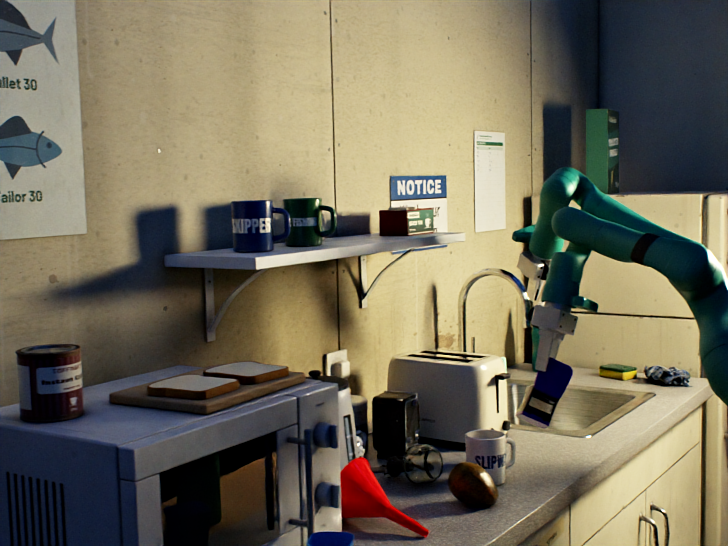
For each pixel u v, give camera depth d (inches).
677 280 71.34
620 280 120.19
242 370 62.72
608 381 114.12
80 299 66.53
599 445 87.01
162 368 73.26
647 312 118.77
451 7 108.76
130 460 49.31
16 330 62.30
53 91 63.91
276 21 83.10
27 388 54.78
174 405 56.72
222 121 77.86
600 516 86.84
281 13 83.63
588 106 144.85
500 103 120.01
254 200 75.21
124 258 69.72
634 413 98.44
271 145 83.13
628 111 145.92
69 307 65.77
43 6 63.02
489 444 75.46
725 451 117.56
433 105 106.15
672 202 115.89
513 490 75.02
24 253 62.61
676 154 142.74
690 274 70.63
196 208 75.72
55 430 52.98
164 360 73.41
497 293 121.19
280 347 85.14
